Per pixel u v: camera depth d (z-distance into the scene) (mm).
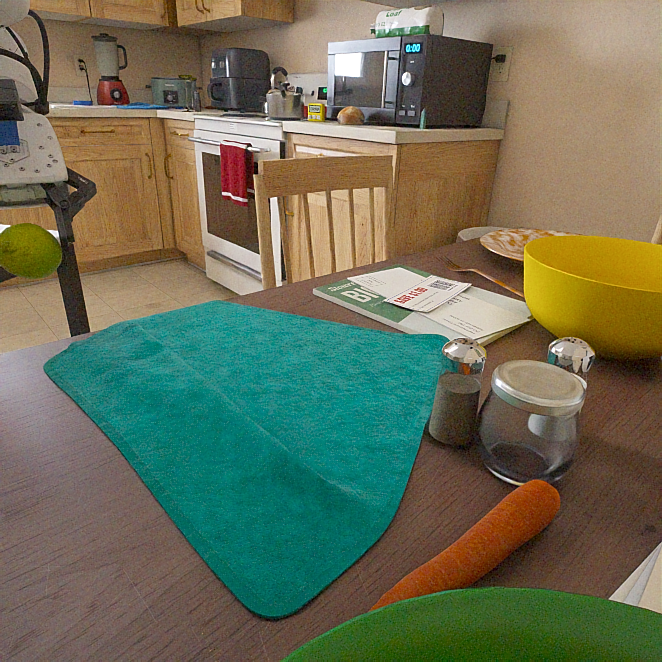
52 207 546
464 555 274
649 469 378
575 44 1687
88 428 403
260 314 619
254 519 318
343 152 1816
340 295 672
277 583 277
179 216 3014
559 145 1811
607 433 418
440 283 720
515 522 294
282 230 1116
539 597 182
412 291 686
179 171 2858
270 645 248
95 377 466
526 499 306
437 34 1800
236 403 437
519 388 333
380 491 345
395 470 365
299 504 326
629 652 180
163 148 2949
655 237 1062
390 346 549
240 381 471
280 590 273
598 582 287
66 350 506
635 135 1622
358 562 294
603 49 1629
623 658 180
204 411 409
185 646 246
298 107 2150
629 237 1713
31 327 2288
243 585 275
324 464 369
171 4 2993
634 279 623
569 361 370
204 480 349
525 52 1818
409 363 515
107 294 2689
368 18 2314
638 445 405
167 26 3021
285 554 294
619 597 276
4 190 517
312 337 564
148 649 244
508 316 618
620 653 180
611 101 1649
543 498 309
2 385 457
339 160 1158
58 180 527
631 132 1628
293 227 2155
